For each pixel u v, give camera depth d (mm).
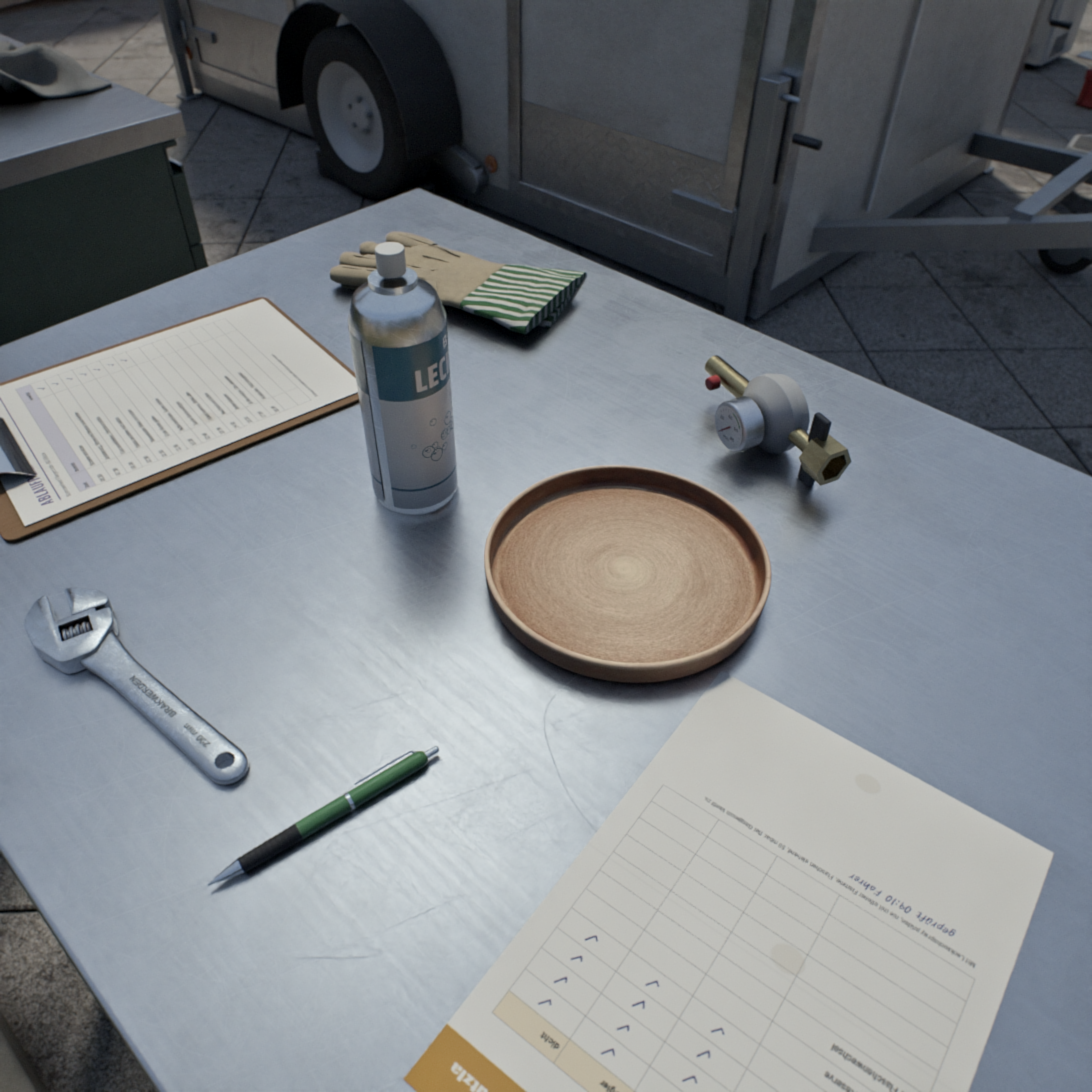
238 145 3794
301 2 3398
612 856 474
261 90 3868
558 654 554
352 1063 399
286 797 498
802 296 2862
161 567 629
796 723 538
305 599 609
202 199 3379
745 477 712
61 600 604
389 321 561
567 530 653
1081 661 577
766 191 2398
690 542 645
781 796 502
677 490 681
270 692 551
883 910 454
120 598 607
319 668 565
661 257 2818
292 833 472
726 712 544
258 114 4092
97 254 1450
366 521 667
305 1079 394
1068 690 560
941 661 576
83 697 546
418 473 643
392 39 2881
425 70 2940
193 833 481
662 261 2823
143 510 673
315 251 996
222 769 501
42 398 772
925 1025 413
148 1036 406
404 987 424
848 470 720
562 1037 408
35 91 1465
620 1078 396
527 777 510
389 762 505
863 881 465
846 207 2787
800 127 2322
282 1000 419
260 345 840
